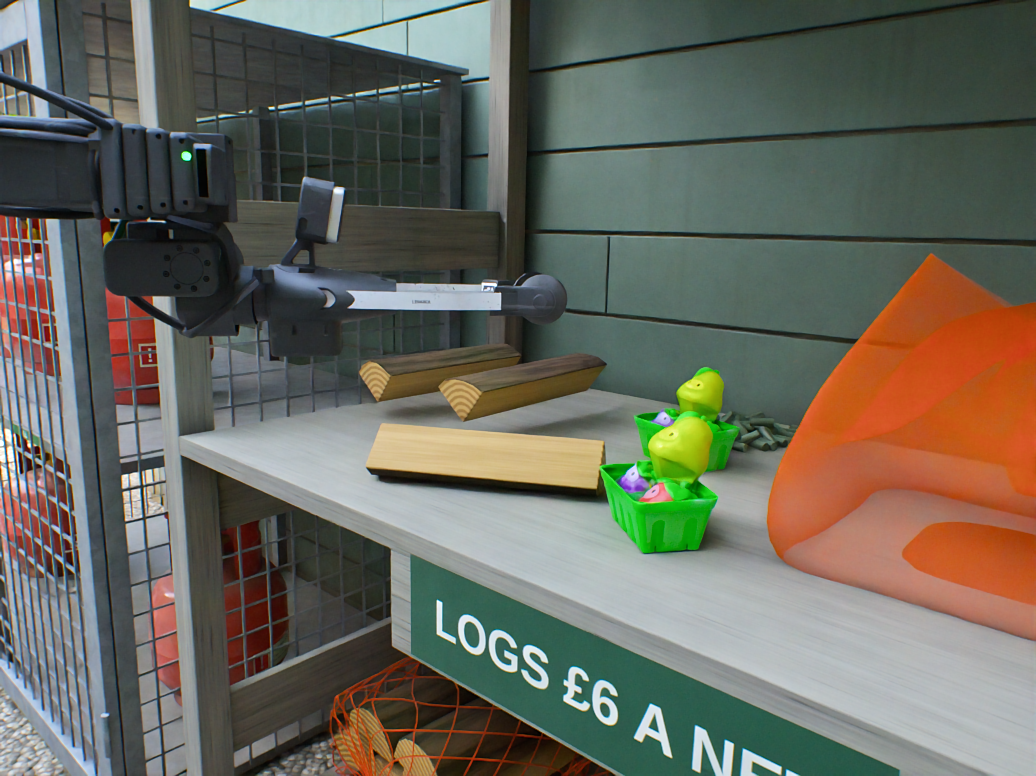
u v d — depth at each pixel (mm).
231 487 1101
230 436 1019
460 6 1505
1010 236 943
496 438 844
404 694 1166
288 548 2203
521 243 1436
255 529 1627
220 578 1091
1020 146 924
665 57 1216
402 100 1633
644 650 550
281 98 1800
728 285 1196
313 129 1854
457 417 1148
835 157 1066
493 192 1411
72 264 1048
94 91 1759
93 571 1130
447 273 1550
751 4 1116
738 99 1146
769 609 581
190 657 1087
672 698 539
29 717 1482
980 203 959
